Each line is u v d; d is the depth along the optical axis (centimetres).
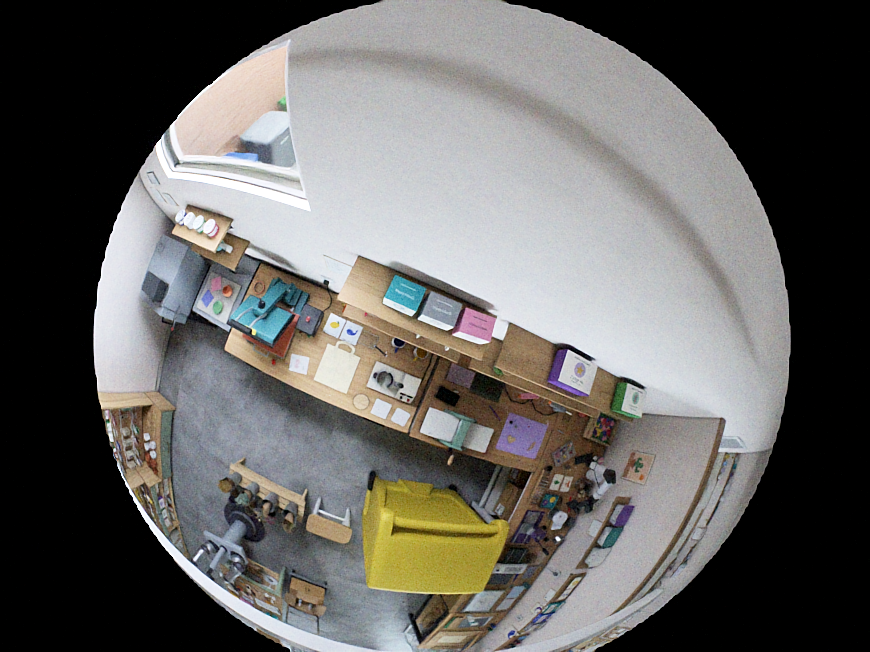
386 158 55.4
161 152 41.8
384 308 119.6
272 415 253.9
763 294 28.3
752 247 23.3
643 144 26.9
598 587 137.9
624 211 43.8
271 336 151.7
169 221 153.2
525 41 17.7
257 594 144.8
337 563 247.7
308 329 181.9
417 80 31.8
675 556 216.7
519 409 217.2
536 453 217.4
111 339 93.6
